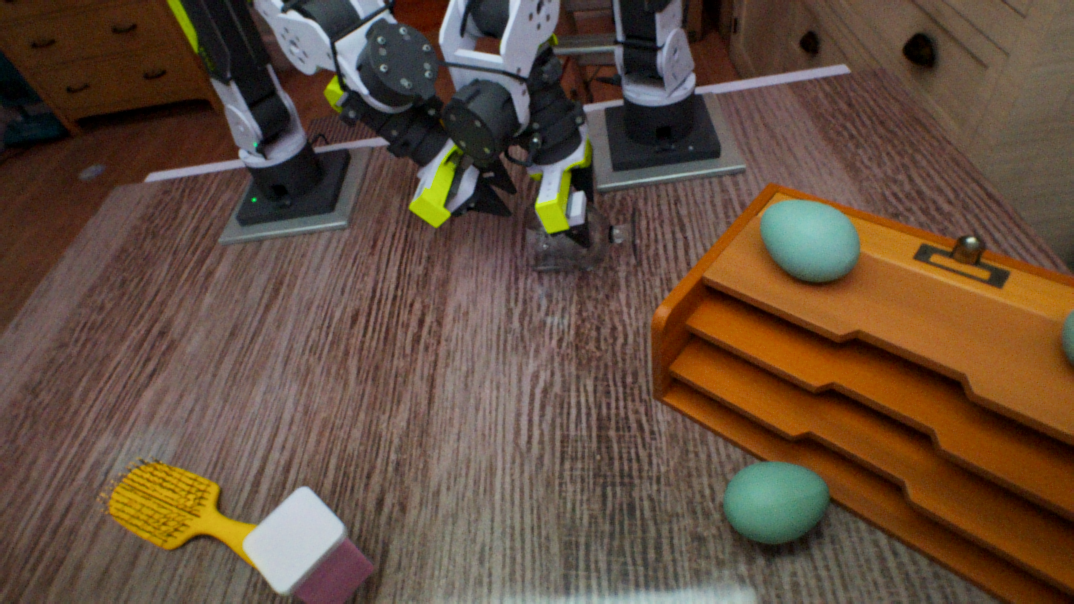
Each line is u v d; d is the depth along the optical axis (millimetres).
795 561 455
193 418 648
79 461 634
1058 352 402
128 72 2928
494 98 500
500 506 523
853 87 862
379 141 985
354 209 858
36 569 556
